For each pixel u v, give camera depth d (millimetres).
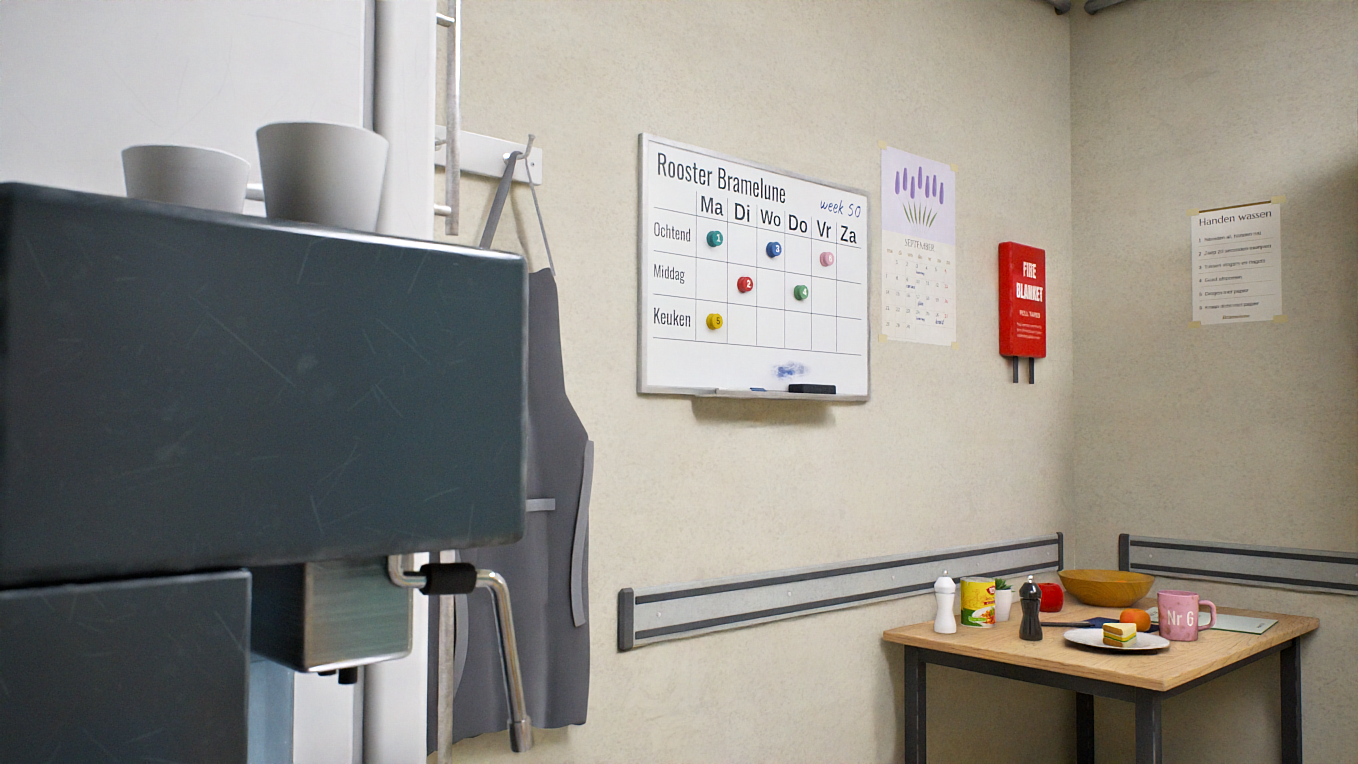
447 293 462
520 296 489
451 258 464
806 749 2104
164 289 382
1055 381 2845
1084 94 2913
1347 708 2401
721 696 1944
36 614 352
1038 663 1997
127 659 371
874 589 2251
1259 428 2556
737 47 2019
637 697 1805
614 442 1785
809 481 2132
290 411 413
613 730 1768
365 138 477
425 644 817
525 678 1580
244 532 400
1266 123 2565
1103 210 2863
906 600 2350
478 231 1611
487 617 1552
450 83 891
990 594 2304
